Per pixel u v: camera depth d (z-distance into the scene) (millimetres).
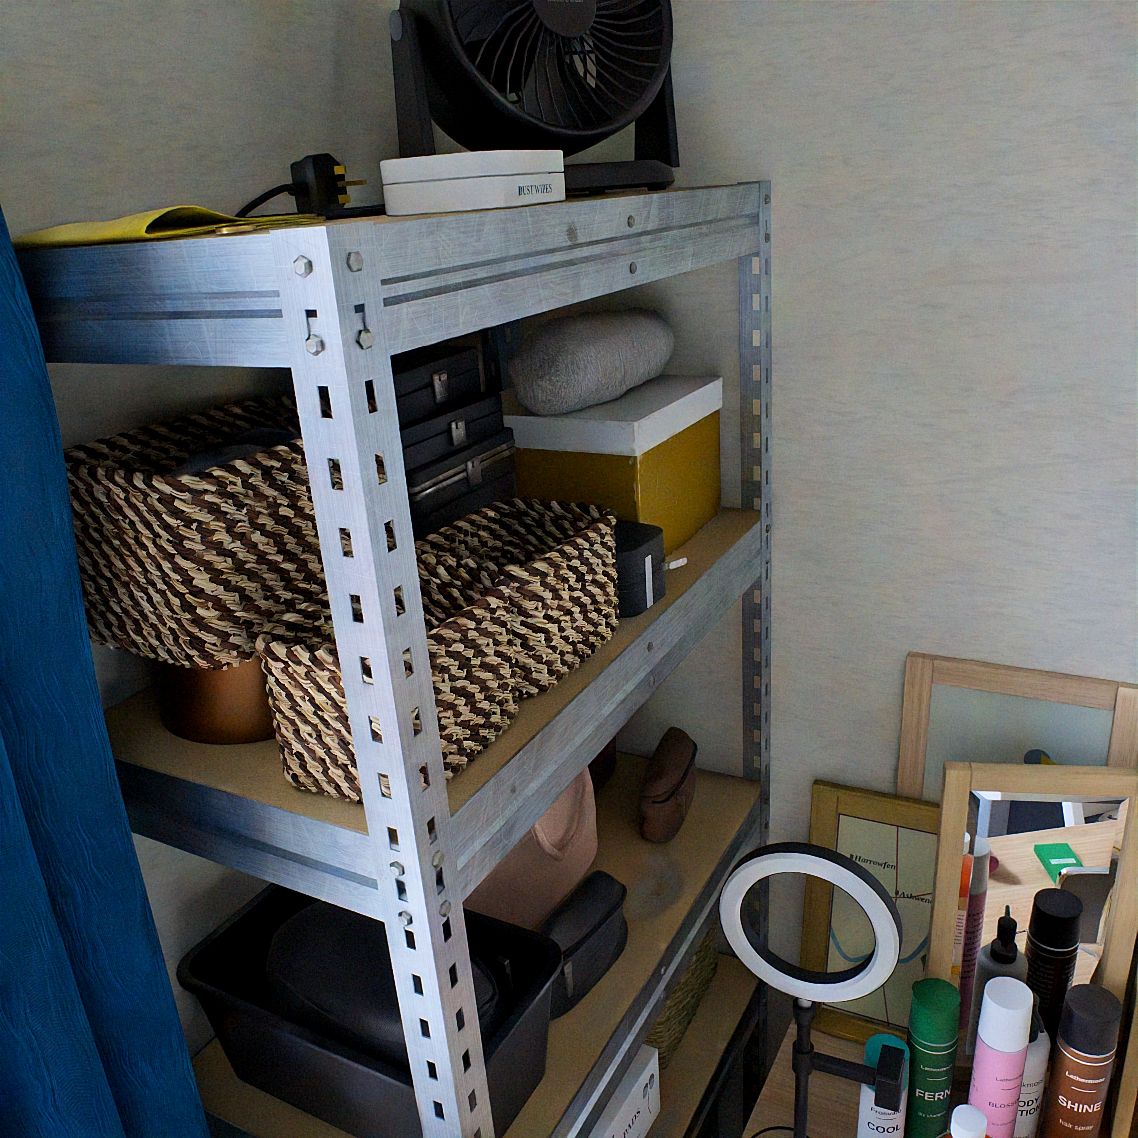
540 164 696
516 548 911
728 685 1295
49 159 751
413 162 652
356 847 633
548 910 1081
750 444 1144
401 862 615
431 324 561
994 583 1089
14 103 721
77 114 766
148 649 705
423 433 870
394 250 525
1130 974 1171
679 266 854
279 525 700
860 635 1185
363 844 629
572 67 936
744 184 1003
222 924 915
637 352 1021
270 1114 864
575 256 704
